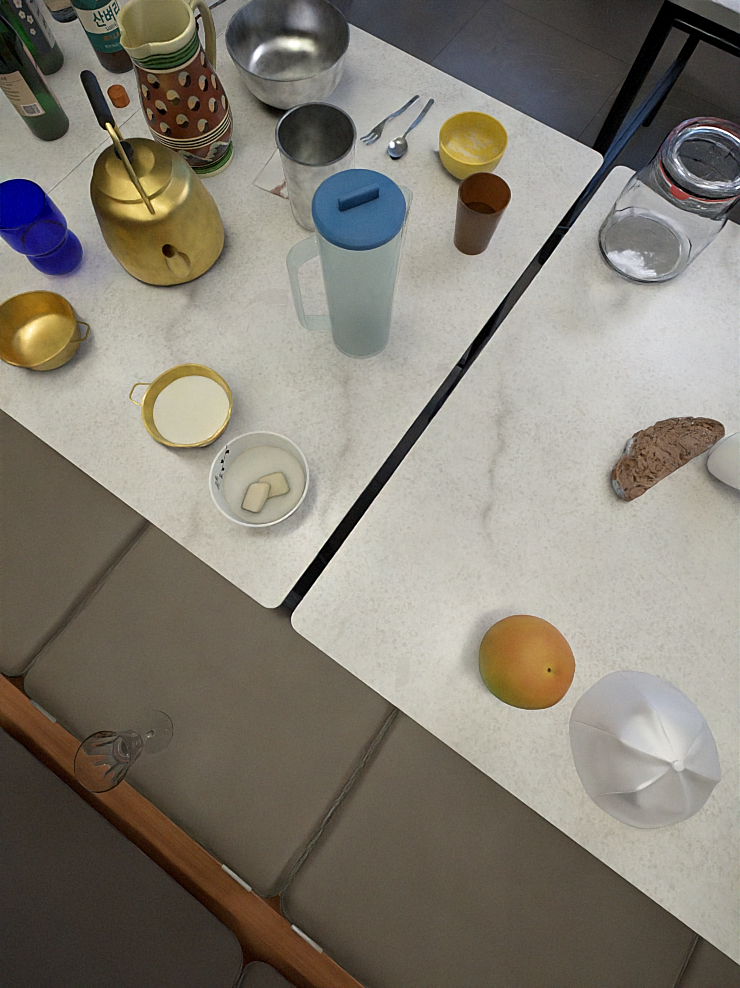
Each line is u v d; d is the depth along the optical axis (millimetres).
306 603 581
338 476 622
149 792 776
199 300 688
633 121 1449
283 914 746
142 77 614
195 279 697
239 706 814
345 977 728
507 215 729
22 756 734
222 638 839
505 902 744
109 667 826
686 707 508
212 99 651
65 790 728
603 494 618
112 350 667
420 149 761
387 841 761
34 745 806
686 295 695
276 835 761
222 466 584
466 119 731
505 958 726
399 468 626
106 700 810
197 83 626
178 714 808
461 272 703
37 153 754
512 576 591
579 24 1852
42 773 729
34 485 906
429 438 637
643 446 618
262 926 744
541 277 702
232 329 676
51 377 656
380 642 570
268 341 672
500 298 692
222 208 729
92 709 806
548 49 1817
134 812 782
